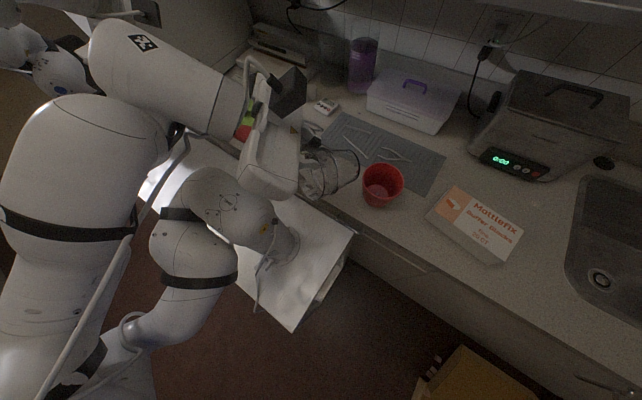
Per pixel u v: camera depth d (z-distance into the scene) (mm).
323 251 577
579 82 519
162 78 195
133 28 187
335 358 1147
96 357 221
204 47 777
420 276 719
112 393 217
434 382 964
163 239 327
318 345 1179
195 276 306
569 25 460
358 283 1308
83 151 150
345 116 731
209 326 1263
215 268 315
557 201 542
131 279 1427
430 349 1133
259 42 791
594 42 459
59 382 182
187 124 235
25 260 182
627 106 446
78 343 214
